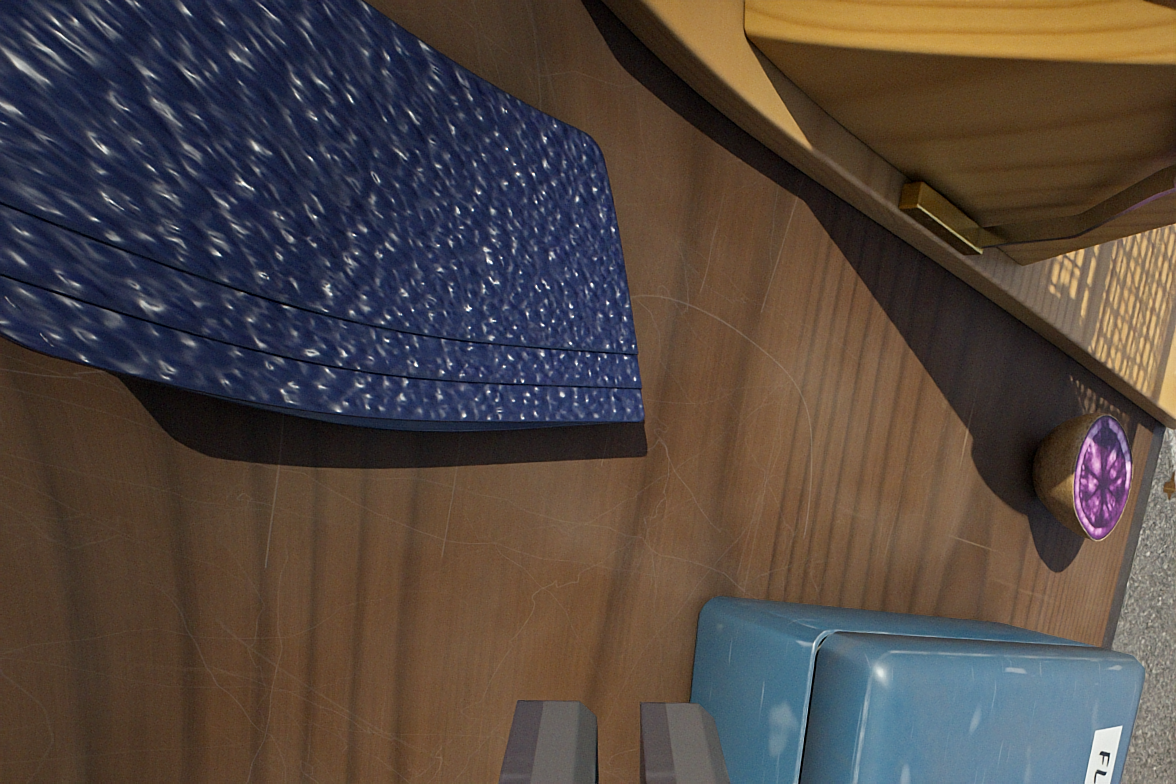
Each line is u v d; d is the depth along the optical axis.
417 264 0.184
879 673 0.238
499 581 0.230
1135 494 0.495
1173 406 0.468
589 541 0.247
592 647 0.258
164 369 0.162
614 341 0.221
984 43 0.204
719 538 0.282
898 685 0.242
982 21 0.204
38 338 0.156
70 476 0.172
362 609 0.205
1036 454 0.395
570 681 0.255
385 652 0.211
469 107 0.192
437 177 0.187
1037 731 0.310
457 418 0.194
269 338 0.169
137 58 0.164
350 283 0.176
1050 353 0.393
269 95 0.172
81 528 0.174
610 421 0.224
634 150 0.223
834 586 0.329
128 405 0.174
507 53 0.201
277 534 0.189
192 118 0.166
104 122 0.161
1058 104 0.216
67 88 0.160
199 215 0.165
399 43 0.185
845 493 0.319
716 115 0.238
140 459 0.175
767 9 0.219
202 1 0.169
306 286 0.172
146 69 0.164
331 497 0.194
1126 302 0.402
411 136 0.184
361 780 0.215
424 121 0.186
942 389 0.344
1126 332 0.409
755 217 0.256
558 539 0.239
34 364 0.169
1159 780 2.612
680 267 0.243
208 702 0.189
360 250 0.177
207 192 0.166
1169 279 0.427
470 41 0.197
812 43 0.217
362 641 0.207
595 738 0.099
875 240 0.295
